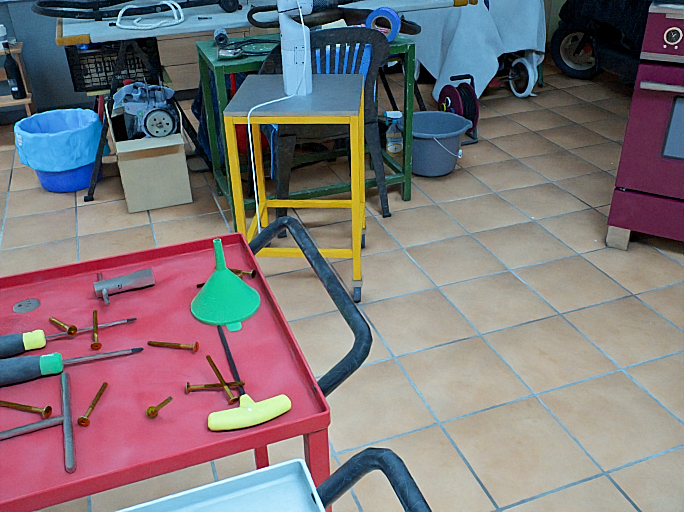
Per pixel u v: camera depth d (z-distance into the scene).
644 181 2.436
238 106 2.052
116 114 3.094
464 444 1.760
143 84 2.878
